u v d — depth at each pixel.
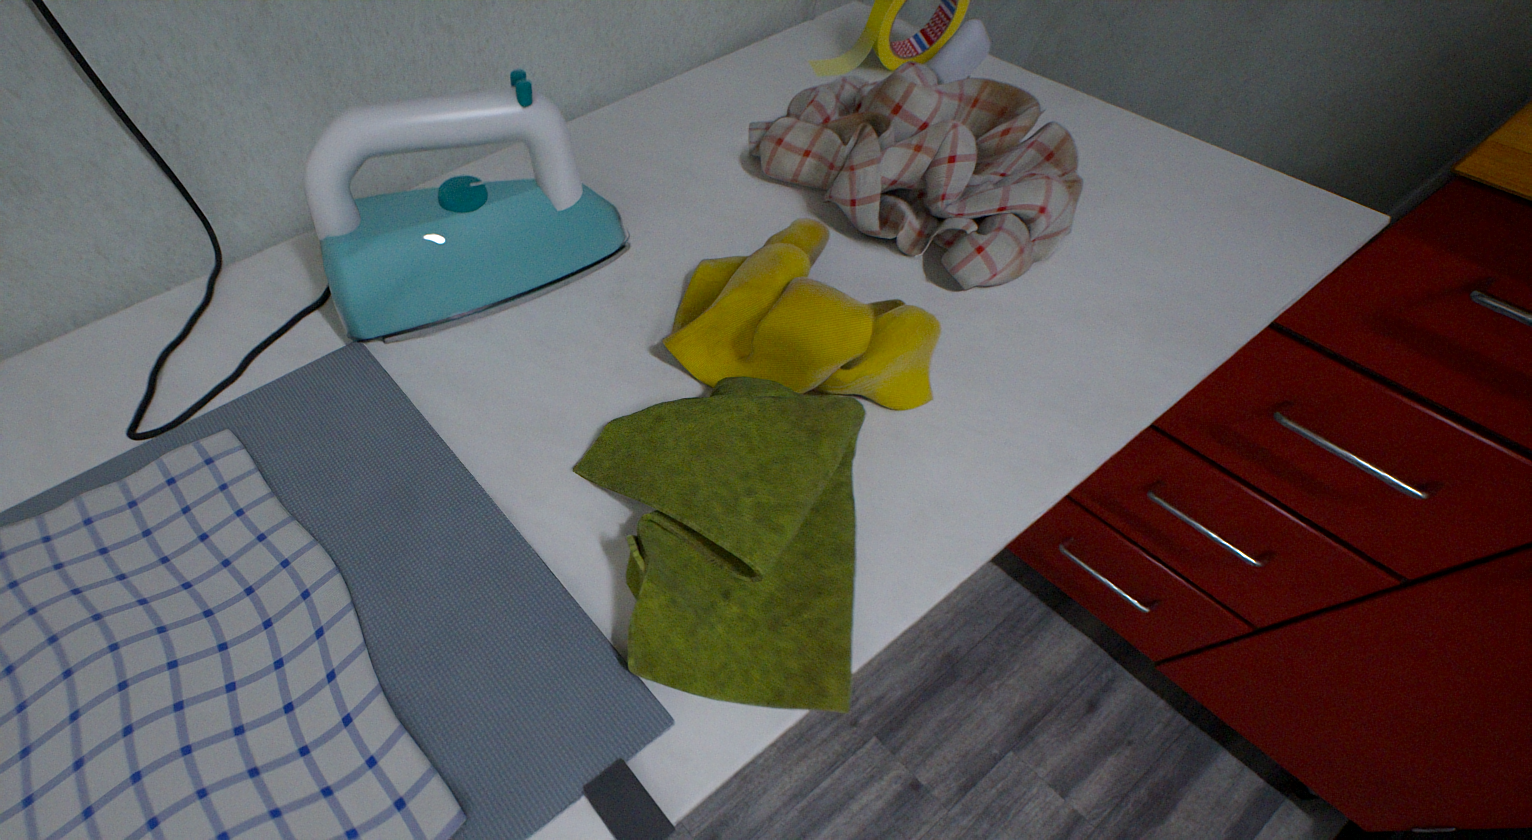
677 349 0.446
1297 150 0.937
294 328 0.500
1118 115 0.608
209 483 0.414
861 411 0.379
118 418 0.458
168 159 0.472
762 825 1.122
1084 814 1.110
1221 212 0.528
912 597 0.363
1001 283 0.481
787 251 0.404
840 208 0.551
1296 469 0.832
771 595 0.358
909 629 1.296
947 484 0.401
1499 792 0.840
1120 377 0.441
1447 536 0.750
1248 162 0.561
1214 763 1.144
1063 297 0.483
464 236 0.445
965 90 0.509
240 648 0.355
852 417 0.373
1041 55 1.117
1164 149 0.576
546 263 0.487
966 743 1.178
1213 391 0.859
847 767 1.165
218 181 0.503
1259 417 0.834
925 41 0.652
